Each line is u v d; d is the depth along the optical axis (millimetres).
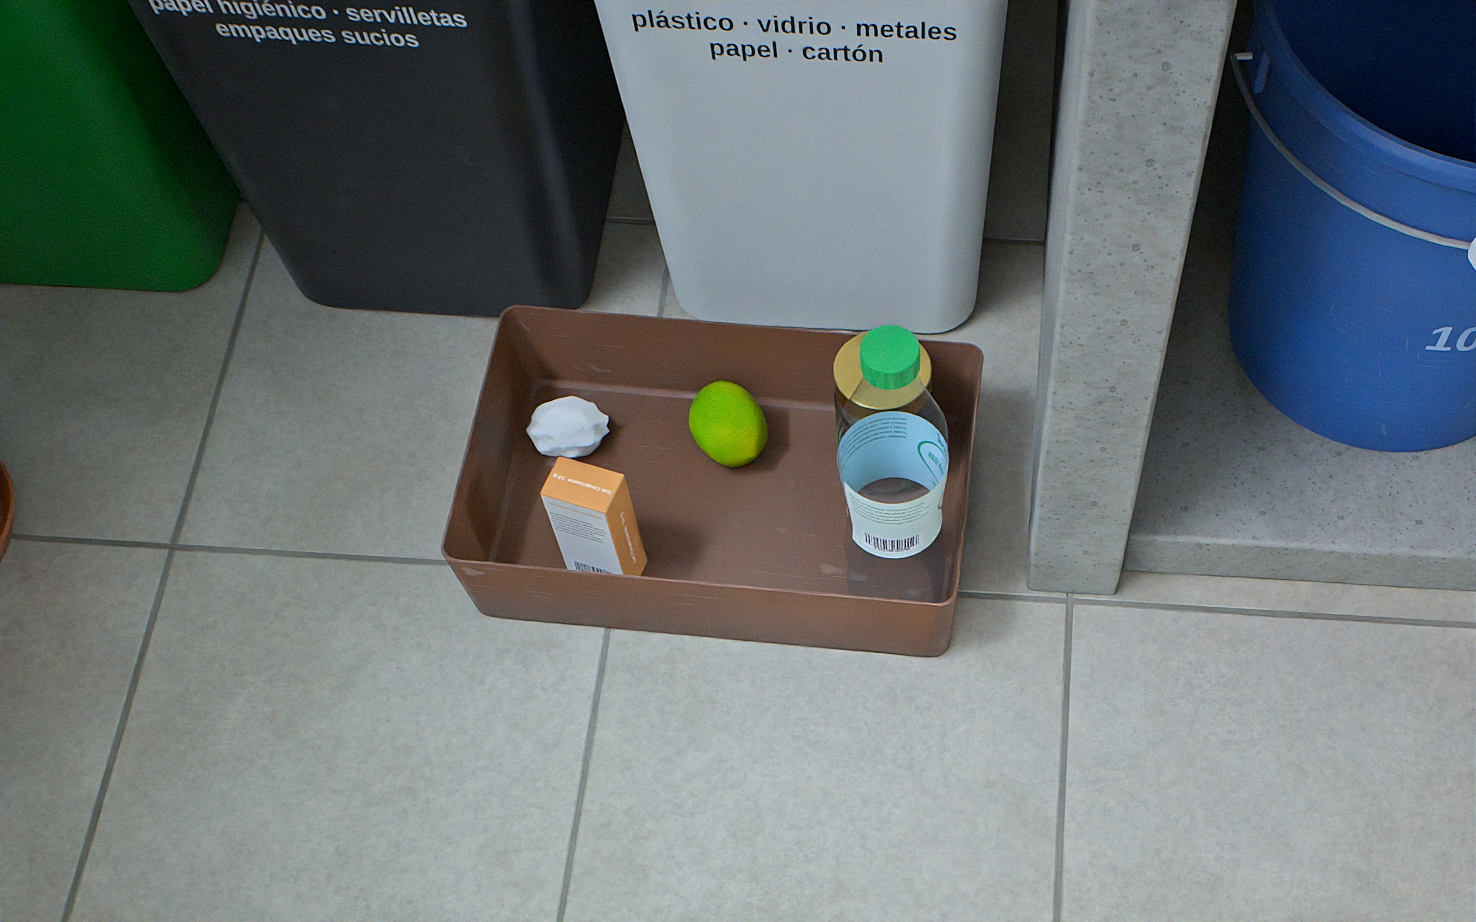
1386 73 1017
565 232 1058
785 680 1018
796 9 873
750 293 1088
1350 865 969
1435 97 1030
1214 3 641
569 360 1080
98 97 979
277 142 984
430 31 896
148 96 1019
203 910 961
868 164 974
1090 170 722
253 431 1091
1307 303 941
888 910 959
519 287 1090
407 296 1108
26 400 1102
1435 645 1025
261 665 1023
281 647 1028
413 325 1124
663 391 1096
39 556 1054
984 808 984
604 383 1096
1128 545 1019
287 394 1103
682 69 915
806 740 1002
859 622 986
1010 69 1213
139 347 1118
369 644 1029
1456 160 793
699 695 1014
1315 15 958
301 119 965
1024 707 1010
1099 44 662
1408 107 1039
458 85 931
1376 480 1024
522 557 1048
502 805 986
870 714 1008
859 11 872
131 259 1102
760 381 1079
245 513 1066
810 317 1107
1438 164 795
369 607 1039
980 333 1120
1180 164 716
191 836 979
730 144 965
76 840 978
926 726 1005
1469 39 993
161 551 1056
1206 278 1086
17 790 991
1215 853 972
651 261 1145
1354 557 1013
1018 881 966
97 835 979
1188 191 729
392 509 1067
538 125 971
